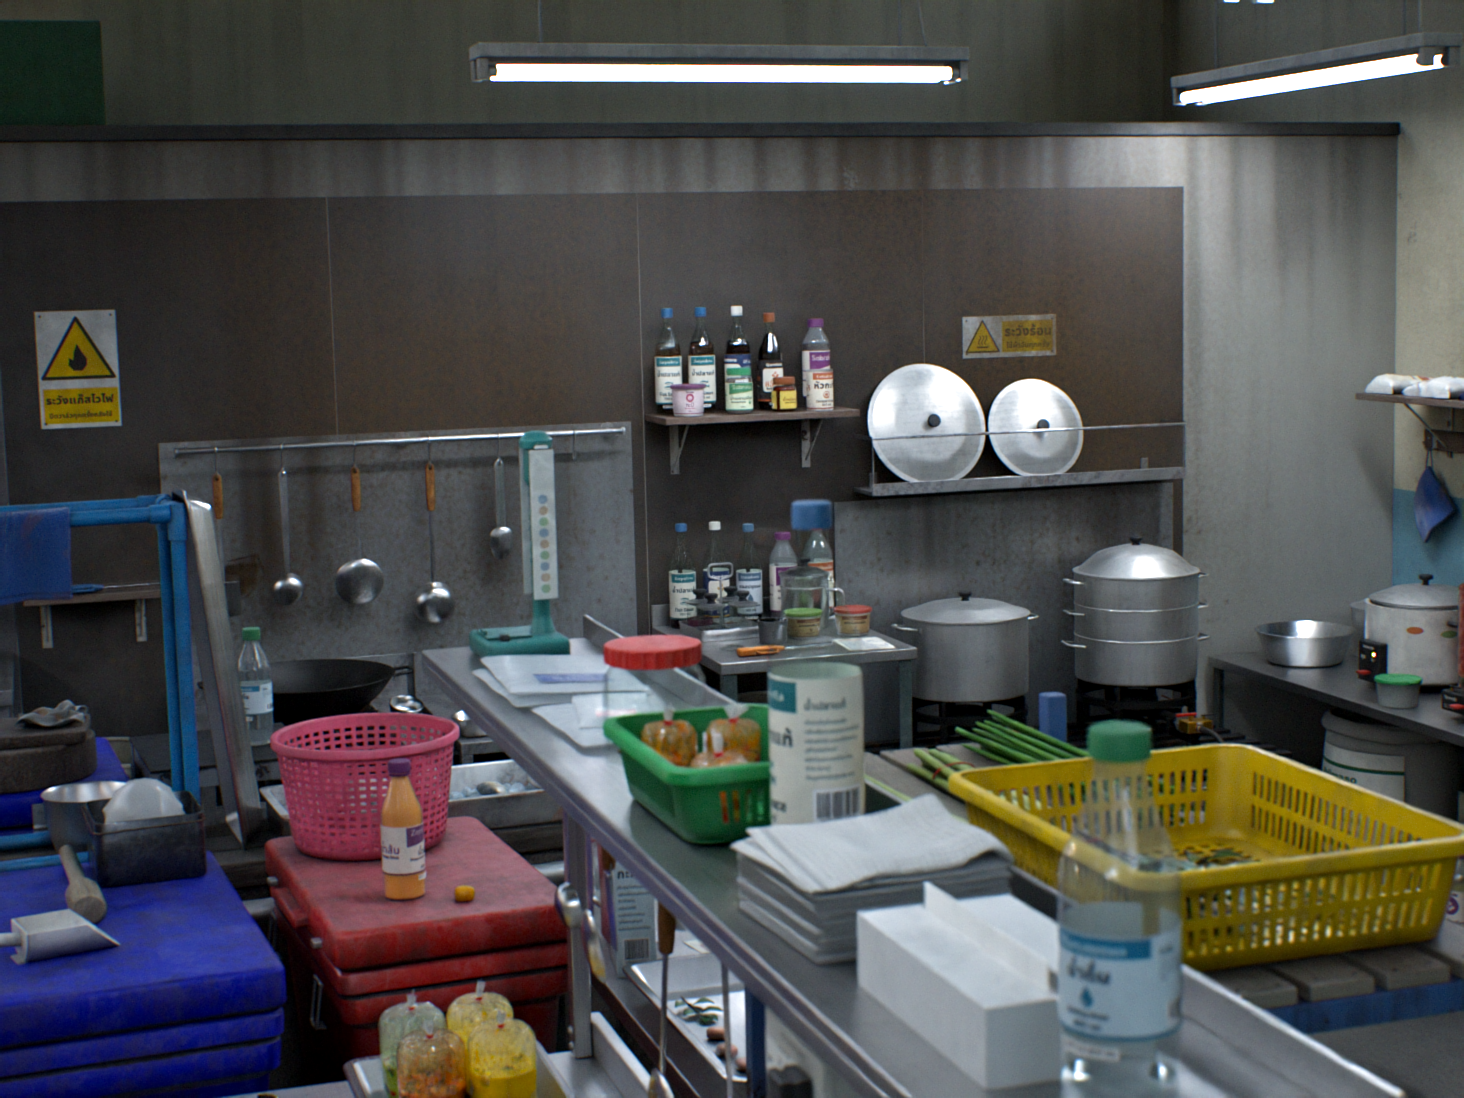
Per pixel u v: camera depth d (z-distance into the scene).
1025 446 6.365
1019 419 6.375
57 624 5.664
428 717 3.725
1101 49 8.007
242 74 7.076
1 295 5.530
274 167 5.704
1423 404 6.276
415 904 3.273
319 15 7.130
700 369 6.017
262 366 5.752
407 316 5.855
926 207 6.281
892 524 6.356
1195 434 6.637
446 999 3.215
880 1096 1.302
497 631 2.725
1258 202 6.614
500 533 5.927
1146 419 6.578
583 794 2.004
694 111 7.558
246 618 5.810
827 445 6.270
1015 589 6.503
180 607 3.739
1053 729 2.561
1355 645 6.625
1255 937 1.776
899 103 7.787
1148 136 6.475
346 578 5.814
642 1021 3.032
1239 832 2.081
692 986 3.153
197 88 7.037
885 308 6.277
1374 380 6.536
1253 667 6.497
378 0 7.183
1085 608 6.257
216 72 7.050
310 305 5.772
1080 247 6.446
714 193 6.080
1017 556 6.492
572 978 2.878
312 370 5.793
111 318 5.618
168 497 3.851
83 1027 2.895
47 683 5.674
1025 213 6.379
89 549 5.668
